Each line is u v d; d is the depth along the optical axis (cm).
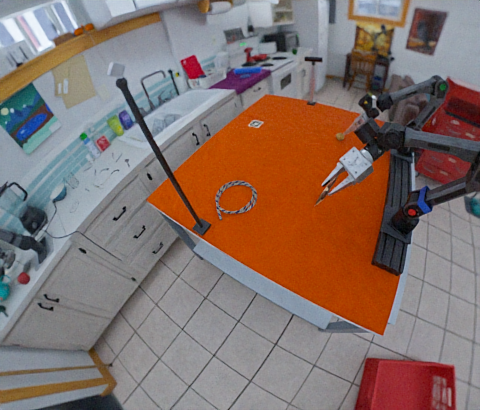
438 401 52.0
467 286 90.3
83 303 96.4
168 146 119.7
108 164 110.9
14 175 75.9
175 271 155.3
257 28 208.6
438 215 135.2
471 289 87.6
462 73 172.9
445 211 135.1
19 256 73.6
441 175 137.1
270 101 138.3
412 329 90.2
